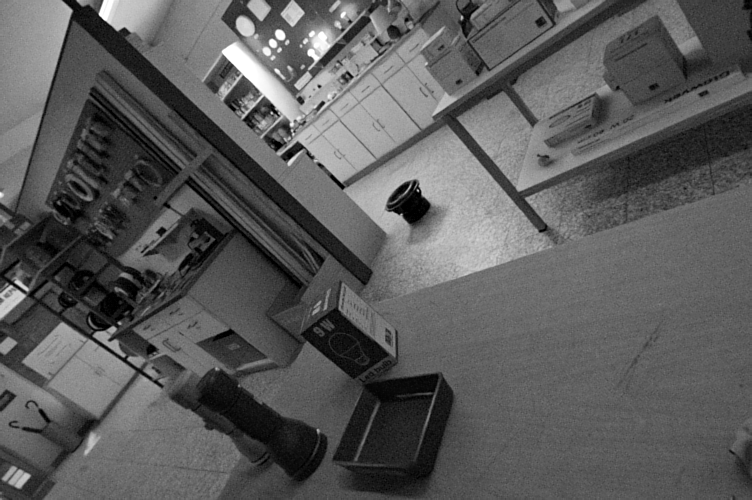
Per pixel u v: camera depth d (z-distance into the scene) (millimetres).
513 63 1668
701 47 1873
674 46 1821
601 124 1997
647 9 3137
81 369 6236
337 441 577
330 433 600
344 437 526
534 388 422
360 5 4593
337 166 5504
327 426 617
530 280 534
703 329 351
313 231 3037
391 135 4898
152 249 4004
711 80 1617
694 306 369
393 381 535
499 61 1759
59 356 6200
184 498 2844
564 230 2064
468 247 2560
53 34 3879
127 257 4354
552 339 448
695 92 1633
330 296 603
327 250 3084
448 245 2745
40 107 4841
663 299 393
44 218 4191
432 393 508
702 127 1903
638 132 1762
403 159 4818
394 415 530
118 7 4441
